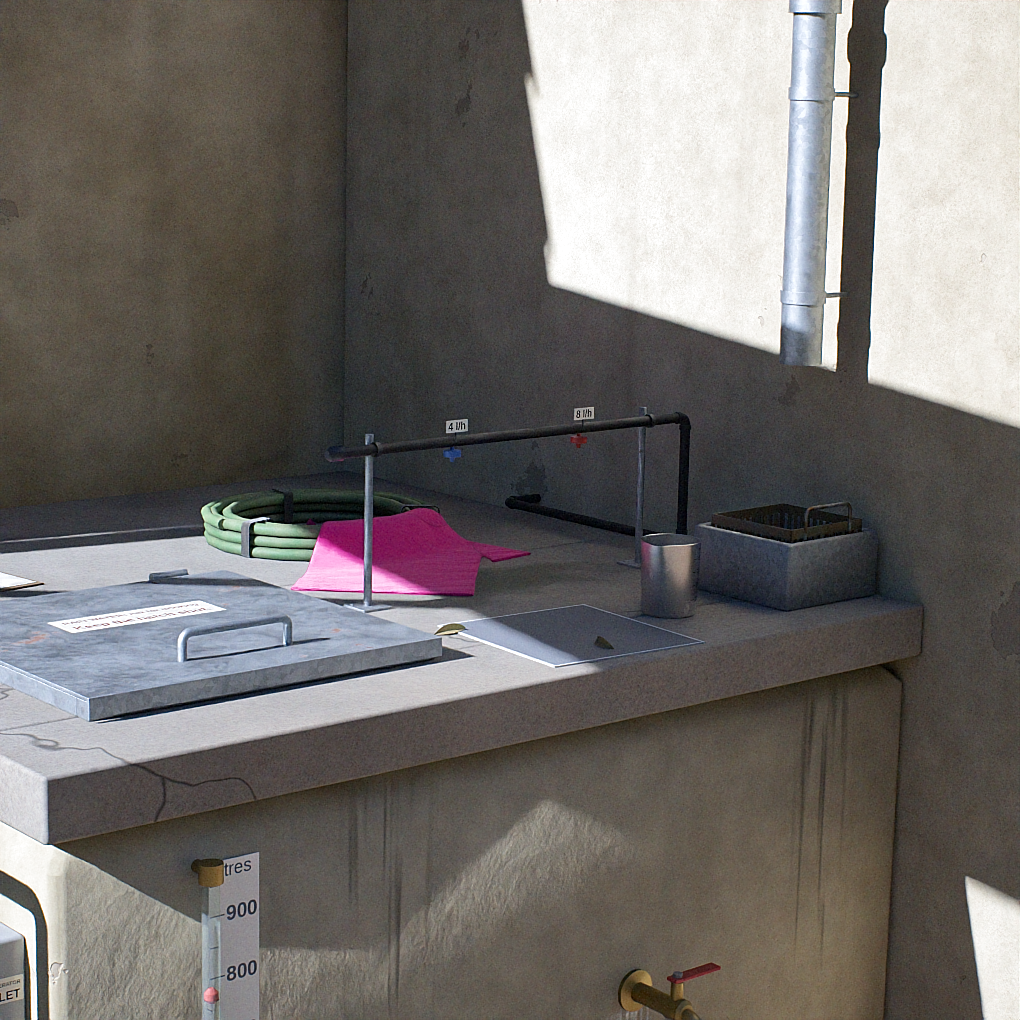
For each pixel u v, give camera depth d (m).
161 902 2.594
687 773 3.136
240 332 4.297
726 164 3.612
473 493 4.187
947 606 3.355
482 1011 2.950
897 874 3.482
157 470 4.222
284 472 4.410
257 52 4.230
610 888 3.071
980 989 3.377
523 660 2.997
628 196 3.793
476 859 2.903
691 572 3.252
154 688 2.700
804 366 3.527
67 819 2.467
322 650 2.895
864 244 3.409
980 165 3.229
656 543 3.314
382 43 4.264
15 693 2.778
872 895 3.446
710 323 3.675
